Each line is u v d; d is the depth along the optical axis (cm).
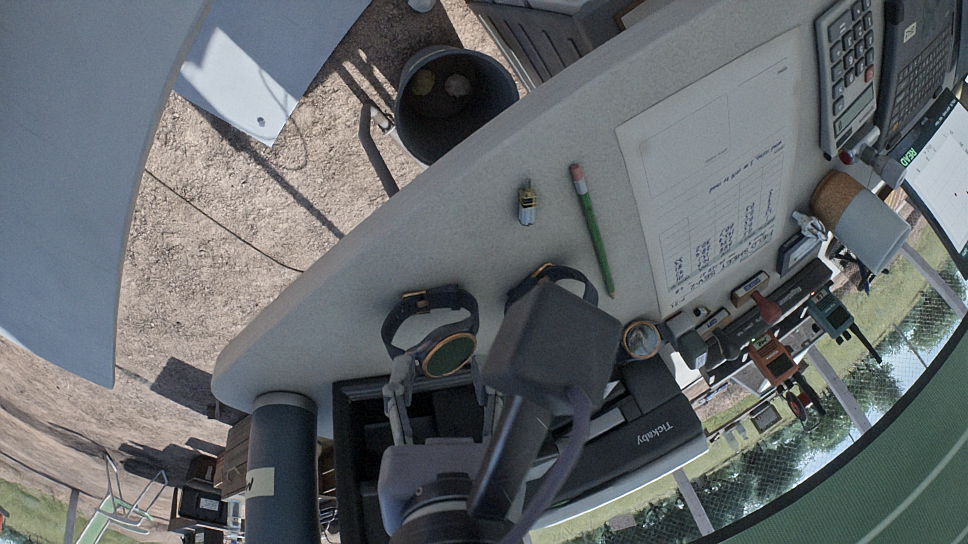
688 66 20.2
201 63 62.4
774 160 28.3
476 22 76.4
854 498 39.2
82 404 127.3
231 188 87.0
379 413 36.4
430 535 8.5
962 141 21.3
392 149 94.0
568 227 27.6
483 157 21.9
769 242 38.3
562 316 7.4
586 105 20.8
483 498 8.3
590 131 22.2
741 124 24.4
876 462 39.7
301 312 26.5
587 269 31.7
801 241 38.5
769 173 29.4
